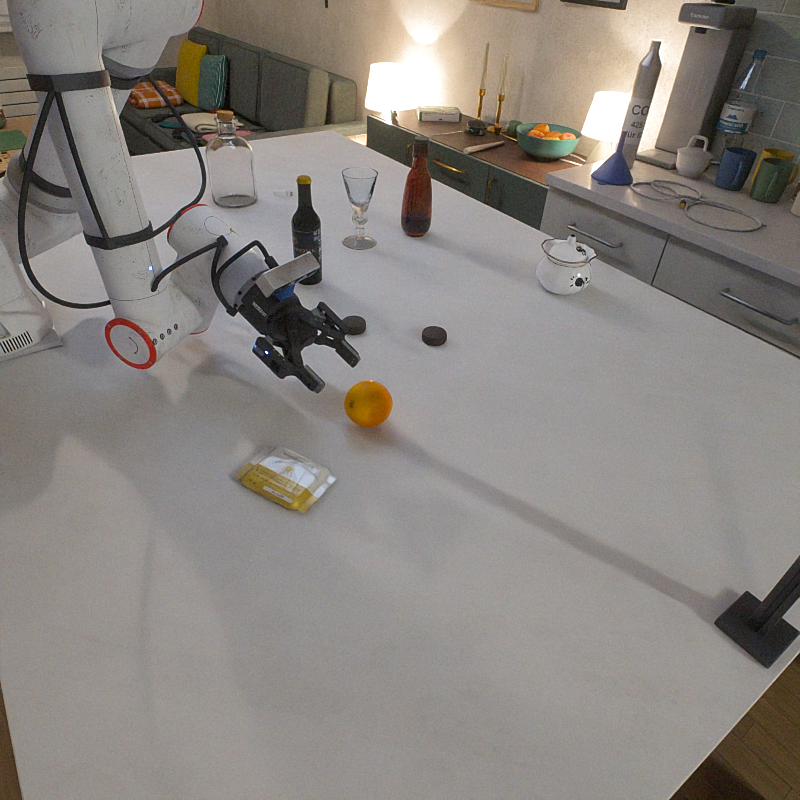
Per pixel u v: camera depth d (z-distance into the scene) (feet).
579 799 1.529
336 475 2.407
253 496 2.296
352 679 1.752
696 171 5.380
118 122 2.137
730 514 2.343
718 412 2.864
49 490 2.265
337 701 1.699
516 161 6.883
